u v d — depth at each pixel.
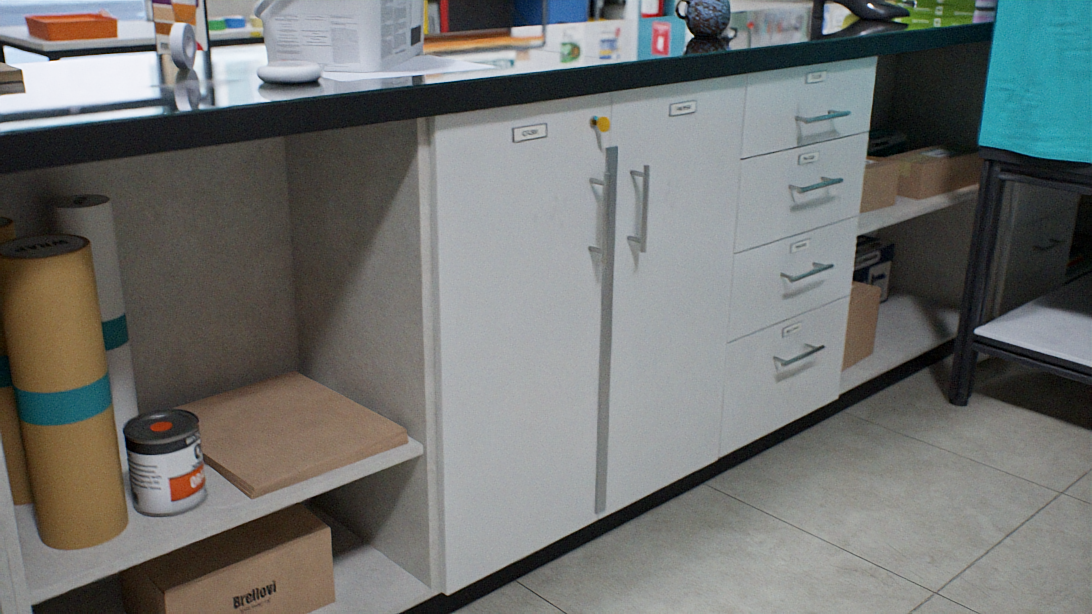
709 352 2.339
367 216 1.836
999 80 2.677
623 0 11.896
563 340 2.003
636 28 2.596
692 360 2.303
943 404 2.996
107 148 1.310
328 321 2.018
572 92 1.824
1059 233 3.547
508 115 1.768
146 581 1.742
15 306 1.418
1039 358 2.780
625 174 2.002
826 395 2.747
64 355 1.450
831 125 2.439
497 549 2.027
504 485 1.994
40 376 1.450
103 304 1.708
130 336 1.882
